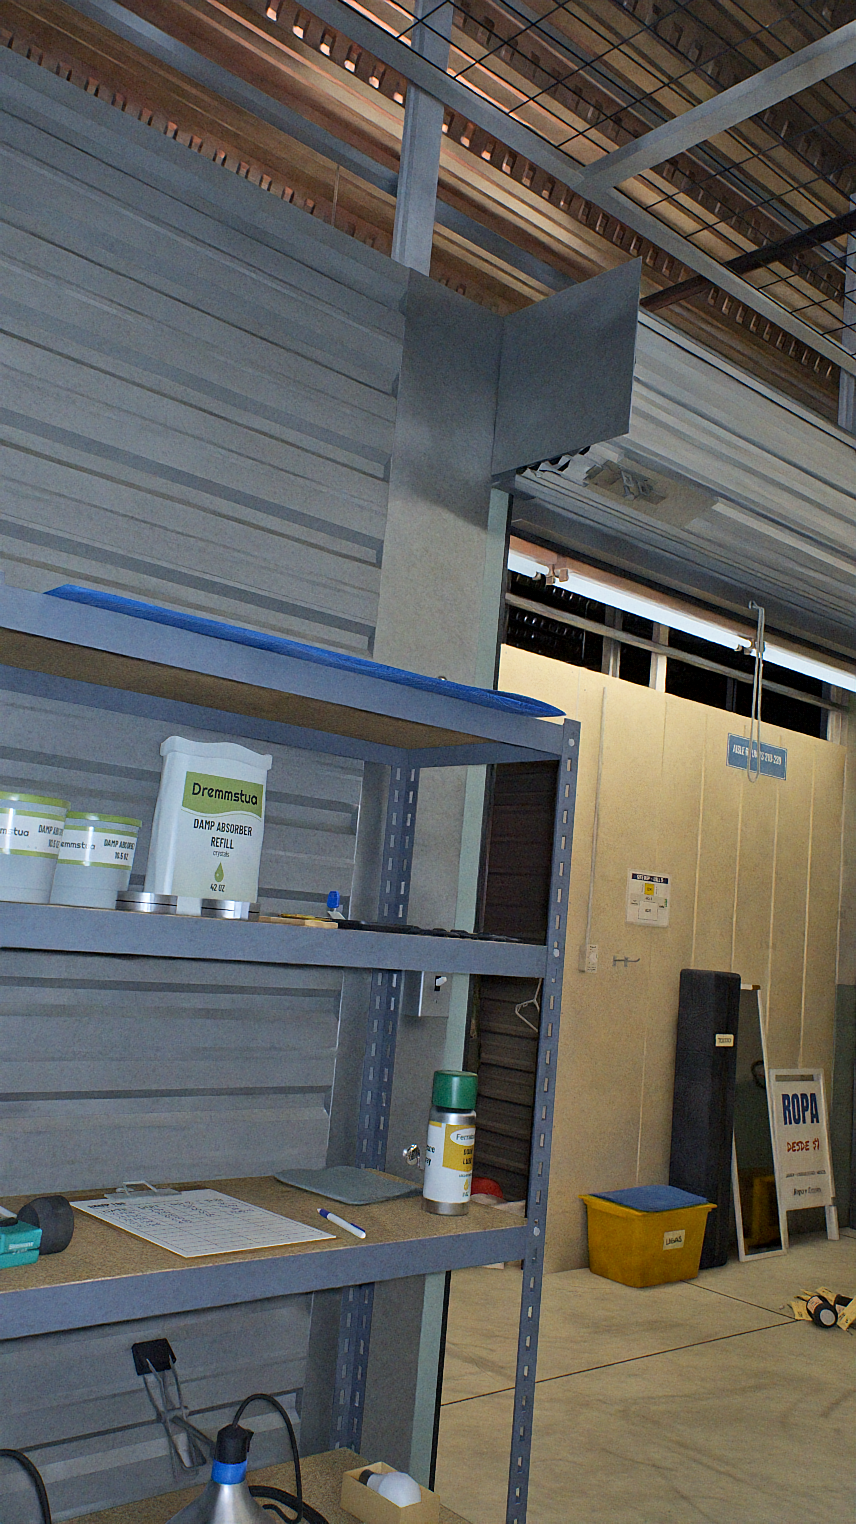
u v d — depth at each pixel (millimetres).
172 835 1679
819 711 10080
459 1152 1750
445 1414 3478
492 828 6268
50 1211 1378
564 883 1807
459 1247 1648
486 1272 4959
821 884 6446
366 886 2094
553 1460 3240
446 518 2249
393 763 2106
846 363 2377
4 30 3118
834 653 3124
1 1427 1659
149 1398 1799
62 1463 1729
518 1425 1701
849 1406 3841
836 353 2342
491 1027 6039
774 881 6172
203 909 1522
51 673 1704
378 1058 2062
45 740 1734
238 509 1982
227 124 3313
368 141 3453
